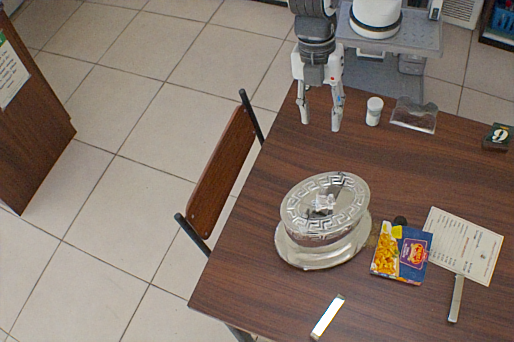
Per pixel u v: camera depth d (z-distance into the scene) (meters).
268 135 1.343
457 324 1.006
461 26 2.538
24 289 1.936
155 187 2.167
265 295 1.094
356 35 1.372
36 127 2.090
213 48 2.634
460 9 2.442
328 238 1.007
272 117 2.324
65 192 2.199
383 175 1.239
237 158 1.362
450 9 2.474
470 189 1.190
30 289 1.935
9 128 1.921
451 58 2.442
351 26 1.392
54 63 2.726
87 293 1.908
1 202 2.061
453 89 2.323
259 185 1.257
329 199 0.985
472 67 2.396
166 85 2.512
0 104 1.826
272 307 1.076
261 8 2.791
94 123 2.419
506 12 2.234
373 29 1.323
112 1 3.005
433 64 2.427
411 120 1.289
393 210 1.181
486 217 1.142
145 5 2.932
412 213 1.171
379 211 1.183
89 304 1.881
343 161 1.274
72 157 2.311
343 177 1.033
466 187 1.194
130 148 2.304
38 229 2.100
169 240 2.014
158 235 2.032
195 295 1.108
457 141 1.274
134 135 2.346
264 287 1.105
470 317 1.011
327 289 1.087
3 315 1.872
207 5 2.859
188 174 2.189
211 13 2.811
